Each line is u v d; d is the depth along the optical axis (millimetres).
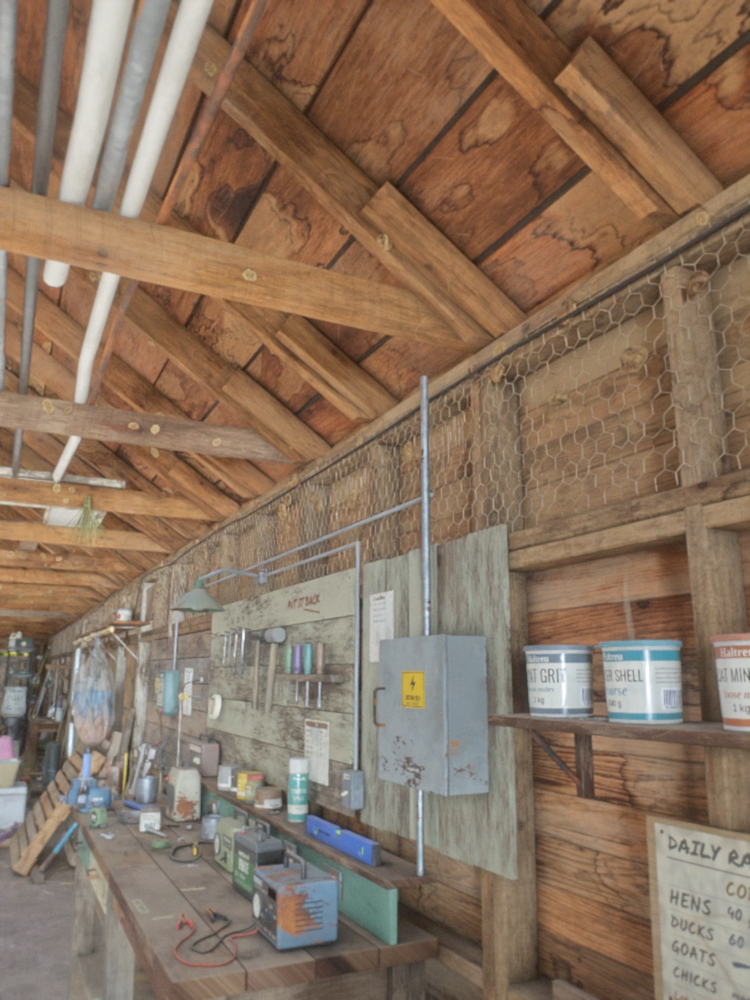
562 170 1487
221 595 3884
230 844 2327
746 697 947
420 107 1541
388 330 1781
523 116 1439
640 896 1349
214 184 2066
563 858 1541
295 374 2640
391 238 1730
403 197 1734
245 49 1109
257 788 2668
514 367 1792
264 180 1958
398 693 1795
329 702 2440
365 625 2262
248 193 2023
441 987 1879
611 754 1457
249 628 3308
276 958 1610
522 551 1645
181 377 3131
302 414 2841
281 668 2883
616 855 1414
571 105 1256
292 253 2127
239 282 1601
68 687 11167
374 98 1581
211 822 2802
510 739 1583
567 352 1705
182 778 3147
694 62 1202
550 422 1745
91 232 1473
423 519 1934
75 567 5884
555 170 1495
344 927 1820
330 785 2363
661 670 1125
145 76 1163
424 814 1845
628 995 1341
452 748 1599
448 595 1861
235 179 2006
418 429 2251
